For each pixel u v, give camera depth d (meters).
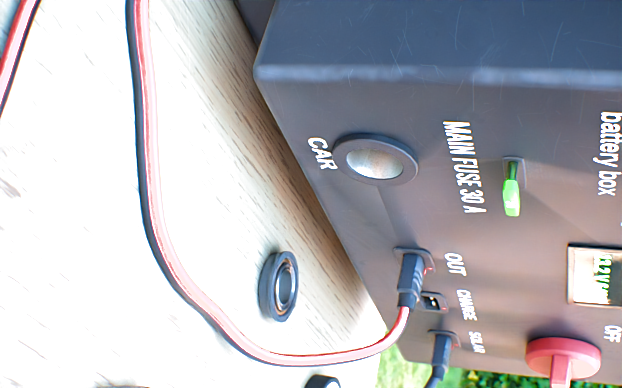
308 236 0.428
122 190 0.262
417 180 0.311
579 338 0.417
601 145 0.262
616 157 0.265
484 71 0.248
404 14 0.269
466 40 0.256
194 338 0.315
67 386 0.239
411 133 0.283
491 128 0.269
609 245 0.321
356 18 0.274
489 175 0.296
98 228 0.251
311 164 0.319
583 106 0.247
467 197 0.313
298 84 0.273
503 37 0.252
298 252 0.416
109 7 0.247
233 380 0.352
